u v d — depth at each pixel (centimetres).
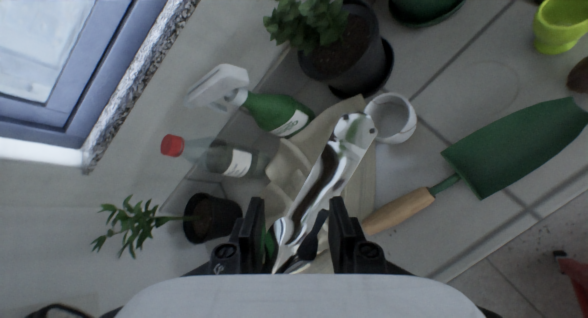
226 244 11.4
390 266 10.7
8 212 40.7
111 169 46.1
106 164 44.9
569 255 84.2
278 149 53.6
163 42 34.7
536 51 32.7
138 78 37.1
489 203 32.2
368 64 37.0
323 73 39.7
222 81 34.2
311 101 51.9
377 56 37.8
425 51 40.8
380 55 38.8
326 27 32.3
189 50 38.4
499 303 91.4
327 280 7.5
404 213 34.6
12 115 37.9
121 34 36.6
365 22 37.2
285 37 34.2
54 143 42.5
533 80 32.3
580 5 28.4
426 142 37.9
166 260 52.5
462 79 36.9
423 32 41.6
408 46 42.6
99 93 40.6
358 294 7.0
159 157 49.6
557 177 29.2
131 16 35.8
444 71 38.6
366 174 41.9
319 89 51.4
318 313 6.5
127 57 39.1
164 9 36.9
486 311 8.9
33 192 41.7
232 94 37.3
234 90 37.3
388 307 6.6
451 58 38.4
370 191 40.9
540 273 87.1
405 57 42.5
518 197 30.8
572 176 28.6
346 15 32.9
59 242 42.4
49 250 40.7
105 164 44.8
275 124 44.9
